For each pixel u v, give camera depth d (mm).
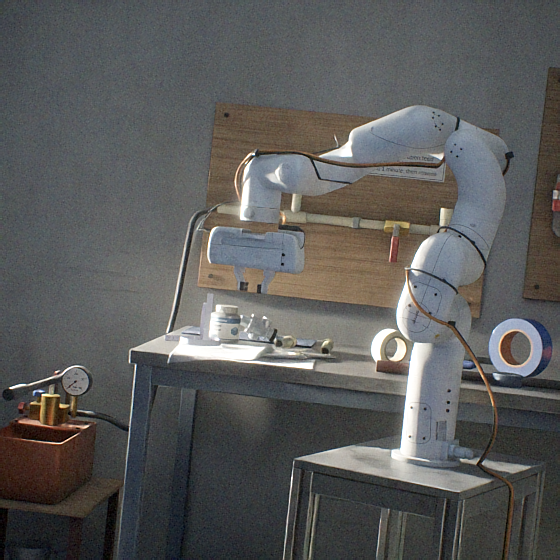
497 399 2947
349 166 2716
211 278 3647
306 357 3149
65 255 3709
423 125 2641
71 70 3681
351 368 3095
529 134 3560
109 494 3459
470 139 2568
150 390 3045
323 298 3618
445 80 3576
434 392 2629
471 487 2464
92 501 3348
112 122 3676
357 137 2701
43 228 3712
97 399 3720
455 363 2637
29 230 3716
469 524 3629
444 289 2542
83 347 3717
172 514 3655
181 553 3682
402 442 2675
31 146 3704
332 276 3612
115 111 3674
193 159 3658
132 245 3688
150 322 3693
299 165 2748
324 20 3601
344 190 3597
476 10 3558
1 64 3701
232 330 3340
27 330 3731
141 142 3671
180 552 3665
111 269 3697
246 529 3695
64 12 3675
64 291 3715
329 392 3004
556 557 3609
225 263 2865
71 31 3675
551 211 3546
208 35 3636
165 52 3651
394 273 3594
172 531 3657
